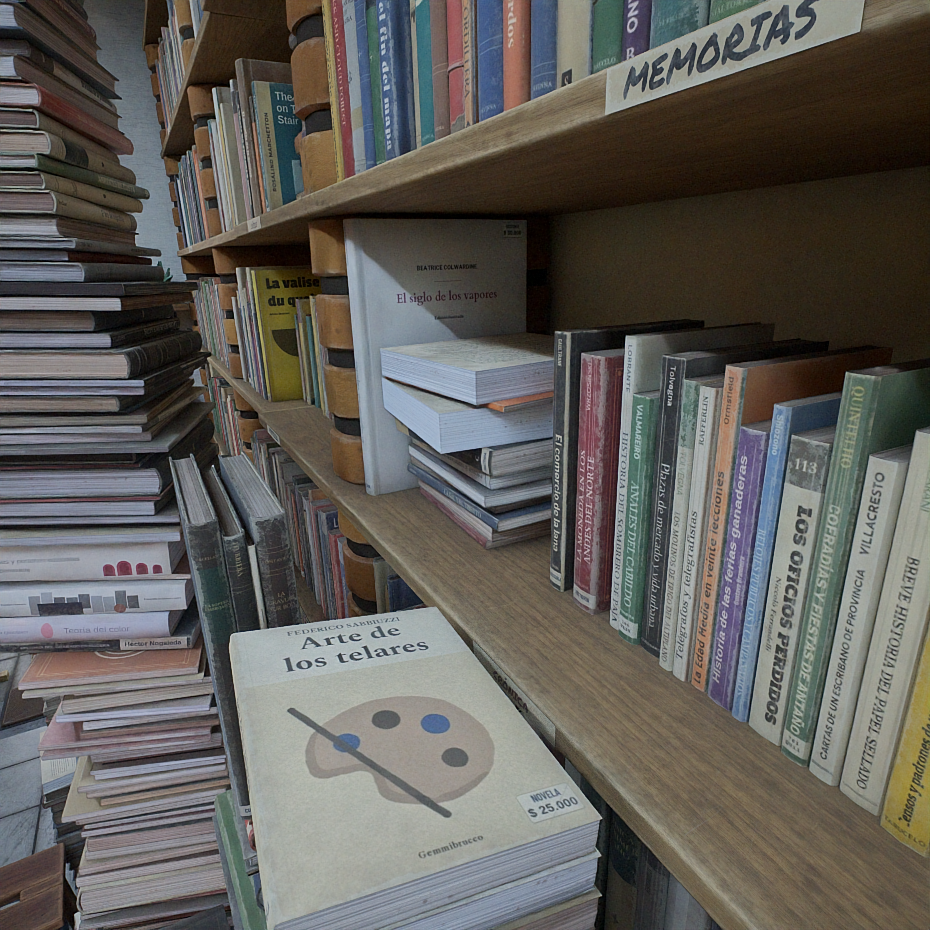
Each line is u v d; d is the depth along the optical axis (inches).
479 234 28.20
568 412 18.41
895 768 11.31
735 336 16.97
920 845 11.14
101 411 28.95
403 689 13.92
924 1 5.96
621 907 17.86
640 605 17.07
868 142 12.67
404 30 19.23
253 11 38.85
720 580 14.45
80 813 33.26
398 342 27.81
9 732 103.27
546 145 11.97
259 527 18.84
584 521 18.40
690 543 14.81
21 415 29.05
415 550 23.64
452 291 28.35
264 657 14.67
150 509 31.24
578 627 18.38
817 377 14.02
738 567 13.78
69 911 67.10
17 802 89.49
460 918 10.00
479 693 14.03
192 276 91.18
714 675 15.01
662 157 13.81
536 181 17.33
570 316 31.20
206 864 36.64
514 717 13.31
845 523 11.35
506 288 29.61
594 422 17.22
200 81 52.89
